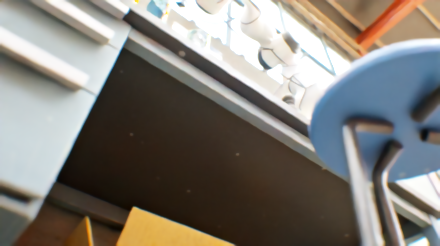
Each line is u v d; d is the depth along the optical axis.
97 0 0.660
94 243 1.084
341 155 0.587
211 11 1.309
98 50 0.586
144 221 0.654
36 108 0.440
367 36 6.132
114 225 1.091
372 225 0.367
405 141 0.563
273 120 0.837
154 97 0.824
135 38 0.684
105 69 0.567
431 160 0.591
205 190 1.052
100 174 1.012
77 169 1.000
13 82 0.442
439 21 6.316
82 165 0.988
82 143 0.930
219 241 0.718
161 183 1.034
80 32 0.585
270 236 1.213
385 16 6.019
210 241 0.708
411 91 0.498
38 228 1.010
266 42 1.504
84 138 0.917
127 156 0.960
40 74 0.477
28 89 0.450
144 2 2.257
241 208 1.108
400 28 6.343
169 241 0.668
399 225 1.154
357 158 0.445
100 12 0.658
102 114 0.862
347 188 1.033
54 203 1.020
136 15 0.691
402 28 6.346
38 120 0.431
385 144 0.568
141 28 0.709
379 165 0.572
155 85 0.801
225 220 1.154
